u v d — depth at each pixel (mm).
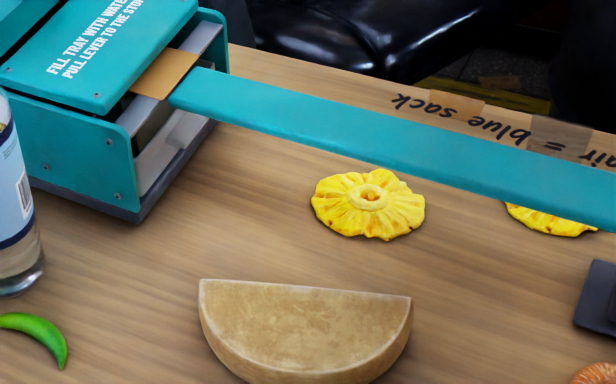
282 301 677
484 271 704
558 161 648
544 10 2068
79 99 743
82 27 813
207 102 753
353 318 656
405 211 752
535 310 672
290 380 639
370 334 645
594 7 1557
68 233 799
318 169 808
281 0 1563
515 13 1497
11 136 679
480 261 711
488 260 711
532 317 668
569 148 780
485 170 653
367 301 664
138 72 764
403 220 747
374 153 682
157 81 777
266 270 737
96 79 756
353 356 635
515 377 636
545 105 2026
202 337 700
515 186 638
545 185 635
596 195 621
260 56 935
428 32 1436
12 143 682
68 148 775
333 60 1410
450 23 1449
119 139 732
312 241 751
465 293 692
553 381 630
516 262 705
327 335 650
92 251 780
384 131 697
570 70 1672
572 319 657
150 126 807
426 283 704
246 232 769
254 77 912
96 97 738
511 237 723
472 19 1462
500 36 2199
